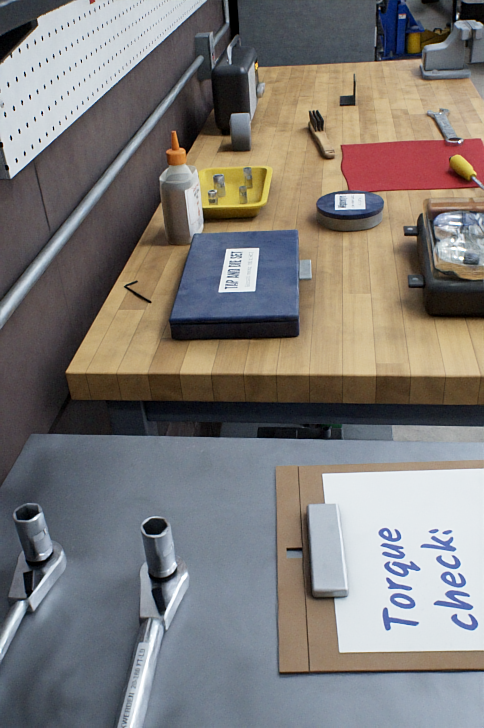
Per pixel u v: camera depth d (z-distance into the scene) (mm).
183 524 681
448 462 723
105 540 670
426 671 540
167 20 1531
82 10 1030
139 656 542
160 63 1542
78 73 1015
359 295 1030
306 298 1033
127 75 1305
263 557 641
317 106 1903
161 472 744
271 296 975
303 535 655
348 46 2477
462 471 710
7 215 838
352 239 1191
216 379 893
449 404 876
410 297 1015
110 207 1212
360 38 2459
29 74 856
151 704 532
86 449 783
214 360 914
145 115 1426
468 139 1582
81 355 945
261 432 1614
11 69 809
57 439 801
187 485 725
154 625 566
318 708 521
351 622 575
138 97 1376
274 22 2462
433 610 579
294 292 980
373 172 1450
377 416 940
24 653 576
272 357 910
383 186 1379
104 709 532
